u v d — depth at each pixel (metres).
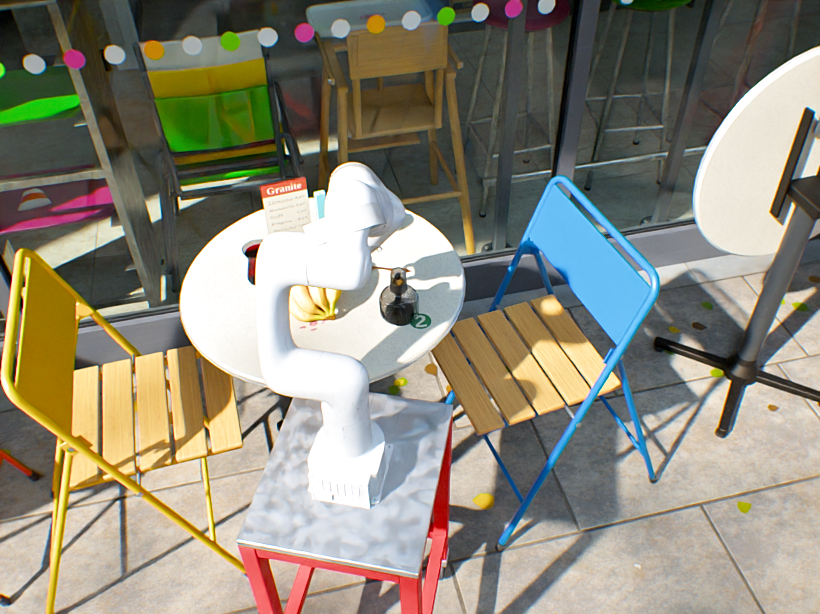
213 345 1.502
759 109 1.784
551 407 1.721
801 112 1.828
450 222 2.985
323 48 2.447
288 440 1.452
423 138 3.433
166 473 2.167
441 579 1.895
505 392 1.753
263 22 4.353
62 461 2.202
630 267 1.570
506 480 2.134
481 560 1.962
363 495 1.319
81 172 2.154
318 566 1.309
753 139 1.838
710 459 2.174
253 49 2.095
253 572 1.372
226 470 2.171
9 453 2.222
